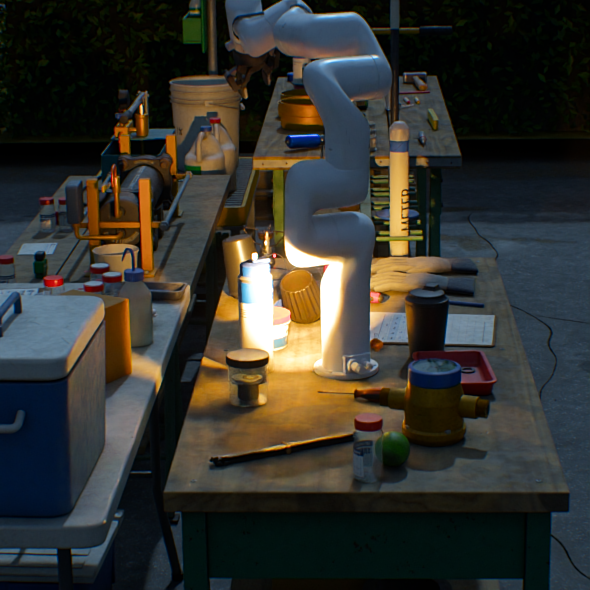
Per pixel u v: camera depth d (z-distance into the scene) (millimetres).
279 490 2676
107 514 2756
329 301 3190
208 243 5189
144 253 4766
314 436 2911
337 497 2669
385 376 3221
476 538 2717
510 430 2925
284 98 6292
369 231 3162
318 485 2694
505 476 2720
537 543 2704
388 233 4364
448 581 3674
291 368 3277
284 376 3230
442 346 3307
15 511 2730
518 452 2823
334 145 3099
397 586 3572
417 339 3291
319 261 3147
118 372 3414
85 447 2848
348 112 3071
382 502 2668
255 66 3614
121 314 3397
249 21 3405
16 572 3807
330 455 2822
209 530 2730
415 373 2839
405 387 3157
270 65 3659
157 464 4124
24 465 2704
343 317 3186
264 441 2890
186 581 2745
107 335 3367
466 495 2660
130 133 5938
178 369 4744
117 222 4765
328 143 3110
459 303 3687
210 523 2727
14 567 3833
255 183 7043
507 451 2828
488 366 3176
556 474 2725
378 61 3137
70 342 2733
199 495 2677
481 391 3096
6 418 2681
